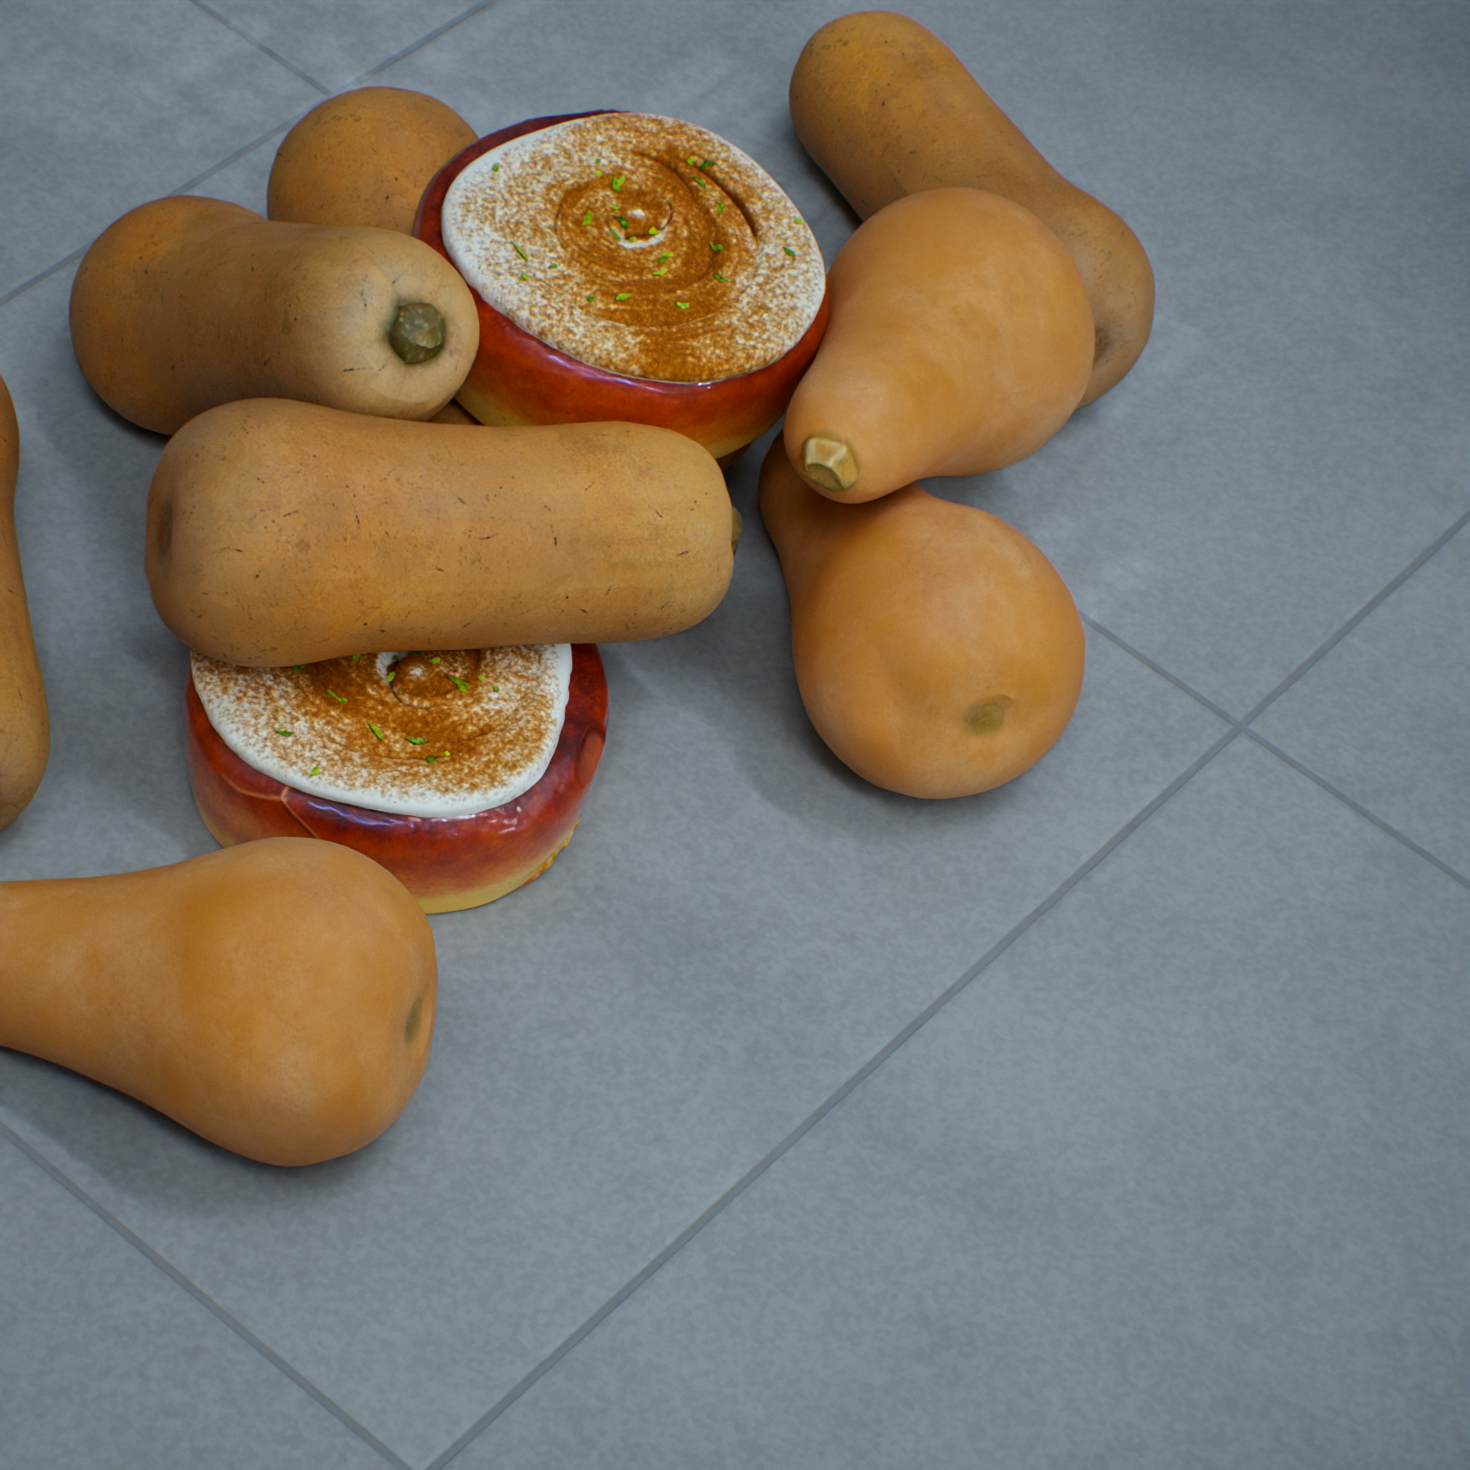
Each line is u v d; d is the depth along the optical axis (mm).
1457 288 1100
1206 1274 872
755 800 942
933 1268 862
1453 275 1103
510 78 1099
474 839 885
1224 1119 900
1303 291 1089
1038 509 1019
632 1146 872
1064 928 930
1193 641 997
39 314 1013
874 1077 894
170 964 816
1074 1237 873
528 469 881
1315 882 951
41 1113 855
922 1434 835
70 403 994
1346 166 1127
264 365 899
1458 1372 865
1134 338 1017
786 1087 888
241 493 854
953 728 912
